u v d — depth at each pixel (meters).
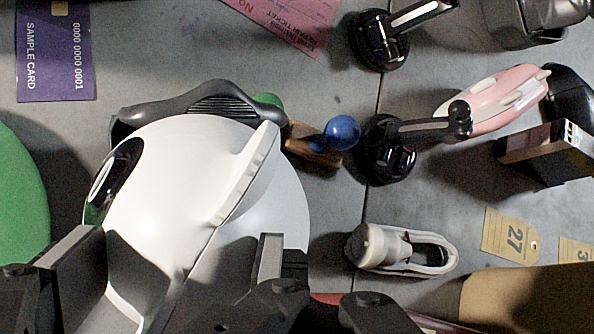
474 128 0.469
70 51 0.386
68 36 0.387
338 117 0.409
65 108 0.378
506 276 0.459
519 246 0.550
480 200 0.537
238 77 0.444
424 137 0.431
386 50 0.480
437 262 0.498
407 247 0.454
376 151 0.472
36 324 0.125
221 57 0.441
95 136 0.384
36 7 0.380
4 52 0.365
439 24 0.560
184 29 0.431
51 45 0.380
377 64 0.497
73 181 0.372
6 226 0.339
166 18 0.426
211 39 0.440
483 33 0.590
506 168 0.564
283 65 0.465
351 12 0.510
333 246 0.453
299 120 0.462
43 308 0.128
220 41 0.443
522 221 0.559
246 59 0.451
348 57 0.498
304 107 0.467
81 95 0.384
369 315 0.113
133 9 0.415
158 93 0.412
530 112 0.600
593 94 0.605
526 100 0.460
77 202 0.370
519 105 0.454
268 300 0.119
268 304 0.117
